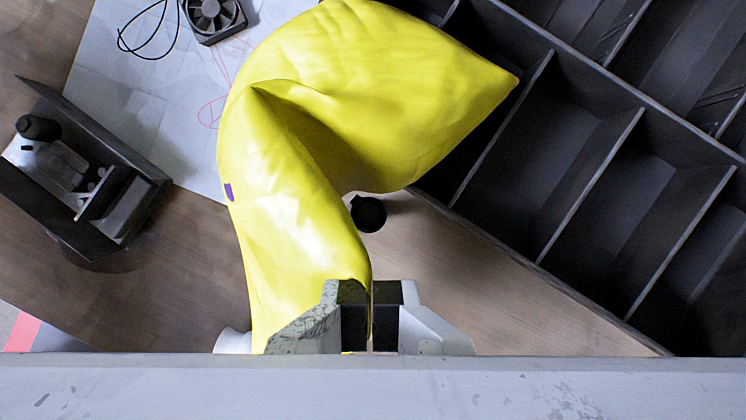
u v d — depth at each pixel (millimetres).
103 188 291
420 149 178
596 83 212
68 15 315
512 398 73
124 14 313
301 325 106
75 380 77
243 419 69
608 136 221
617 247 249
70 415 70
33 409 71
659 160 245
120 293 321
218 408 71
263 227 149
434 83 166
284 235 144
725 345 213
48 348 877
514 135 249
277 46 179
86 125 290
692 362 83
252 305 199
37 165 312
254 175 147
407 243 311
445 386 76
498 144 249
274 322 180
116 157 309
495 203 247
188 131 314
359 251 135
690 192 221
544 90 246
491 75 173
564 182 239
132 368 80
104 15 313
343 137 173
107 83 315
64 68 317
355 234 141
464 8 221
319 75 174
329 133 177
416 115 166
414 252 311
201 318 320
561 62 213
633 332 203
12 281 325
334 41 176
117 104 315
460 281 311
